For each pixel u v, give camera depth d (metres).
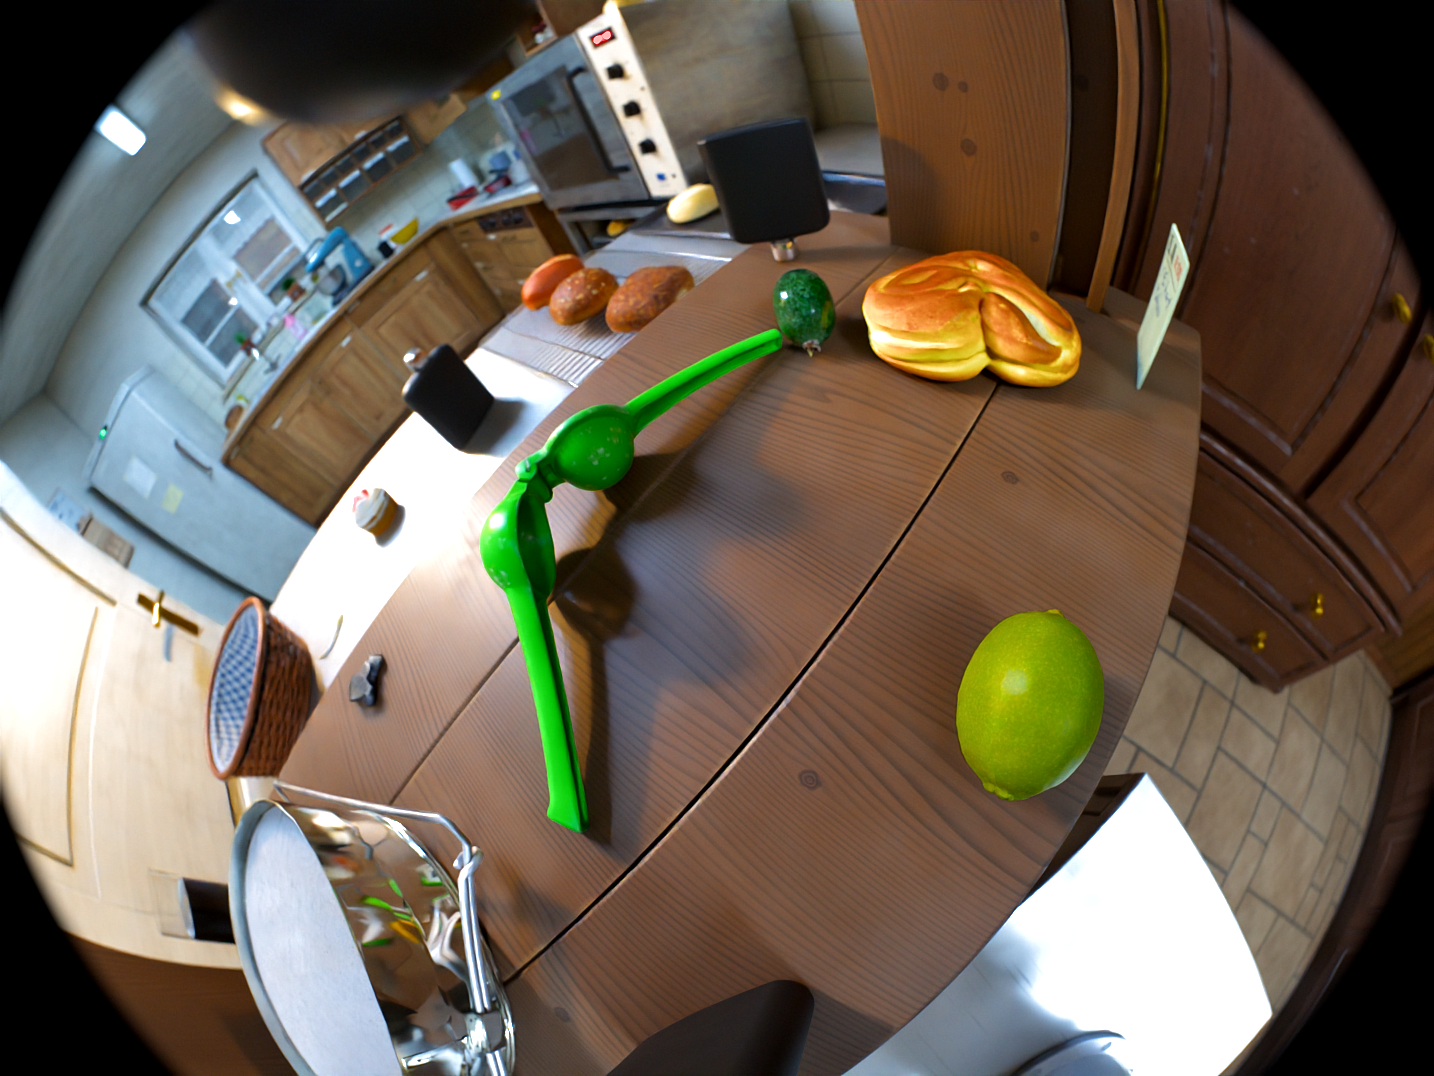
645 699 0.218
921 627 0.197
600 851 0.187
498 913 0.180
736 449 0.276
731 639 0.221
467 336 2.404
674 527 0.261
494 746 0.228
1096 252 0.222
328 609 0.471
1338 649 0.311
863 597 0.212
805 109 0.847
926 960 0.127
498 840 0.201
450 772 0.227
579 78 0.617
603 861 0.184
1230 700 0.679
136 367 0.971
